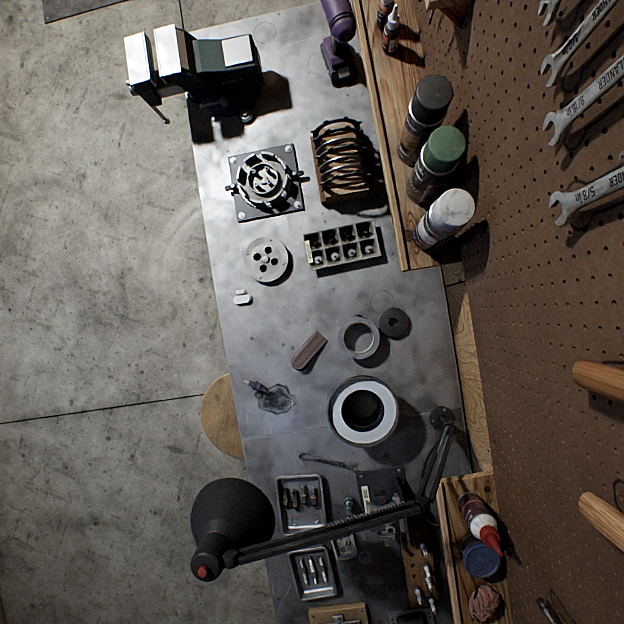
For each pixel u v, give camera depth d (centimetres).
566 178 36.8
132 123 196.6
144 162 196.6
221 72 89.2
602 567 40.5
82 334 201.1
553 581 53.9
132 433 200.5
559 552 50.8
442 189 76.5
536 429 53.2
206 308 196.2
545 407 49.5
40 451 204.5
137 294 198.5
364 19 76.6
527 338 51.9
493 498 77.2
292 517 103.5
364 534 102.9
